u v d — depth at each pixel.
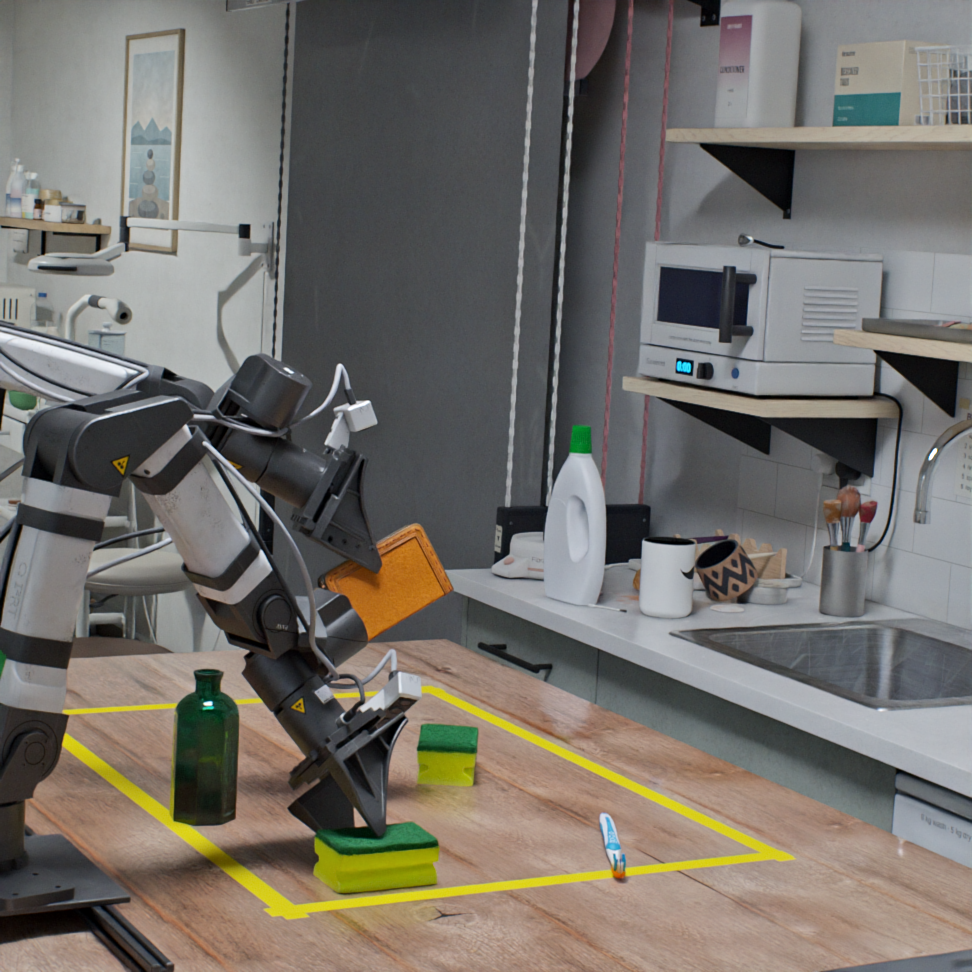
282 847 2.130
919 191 3.660
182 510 1.980
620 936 1.922
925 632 3.491
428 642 3.160
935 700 2.991
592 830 2.246
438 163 4.673
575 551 3.579
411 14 4.786
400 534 2.303
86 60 7.689
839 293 3.647
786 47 3.829
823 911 2.022
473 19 4.529
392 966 1.816
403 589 2.292
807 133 3.553
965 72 3.344
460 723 2.678
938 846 2.712
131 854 2.082
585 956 1.865
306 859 2.096
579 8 4.348
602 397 4.577
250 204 6.324
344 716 2.062
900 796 2.779
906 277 3.681
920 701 2.980
